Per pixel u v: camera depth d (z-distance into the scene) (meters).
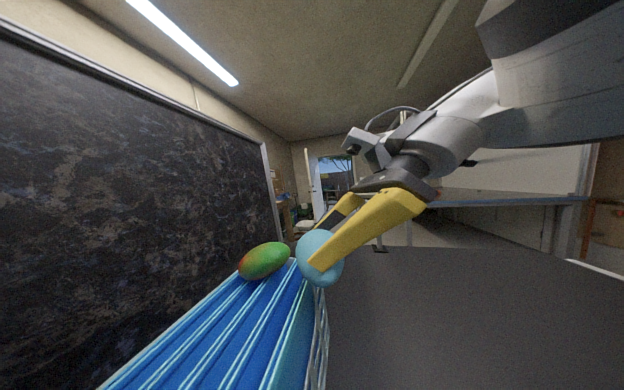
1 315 0.141
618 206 0.826
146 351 0.118
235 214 0.452
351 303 0.332
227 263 0.404
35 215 0.161
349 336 0.262
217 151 0.410
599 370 0.195
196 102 1.238
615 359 0.205
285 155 3.037
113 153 0.222
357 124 2.557
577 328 0.247
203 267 0.337
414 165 0.131
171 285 0.275
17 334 0.147
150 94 0.264
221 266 0.384
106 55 0.782
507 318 0.272
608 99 0.074
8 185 0.150
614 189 0.833
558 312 0.276
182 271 0.295
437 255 0.499
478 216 1.756
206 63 1.054
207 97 1.362
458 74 1.449
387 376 0.206
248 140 0.557
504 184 1.218
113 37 0.814
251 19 0.838
